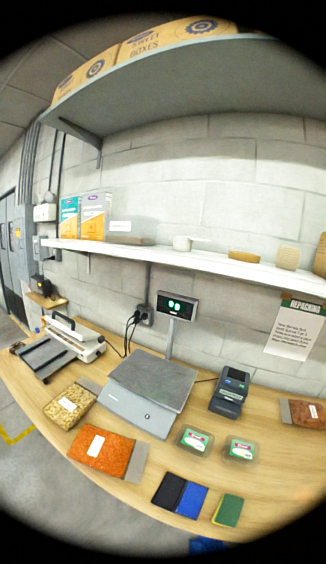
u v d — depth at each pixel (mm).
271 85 260
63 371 690
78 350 760
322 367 523
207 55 216
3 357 664
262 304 618
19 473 553
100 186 848
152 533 375
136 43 245
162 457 386
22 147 1179
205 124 528
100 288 1026
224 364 758
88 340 843
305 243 488
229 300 682
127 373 628
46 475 621
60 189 1017
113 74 312
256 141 466
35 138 1073
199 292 737
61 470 694
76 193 948
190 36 179
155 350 939
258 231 564
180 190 663
